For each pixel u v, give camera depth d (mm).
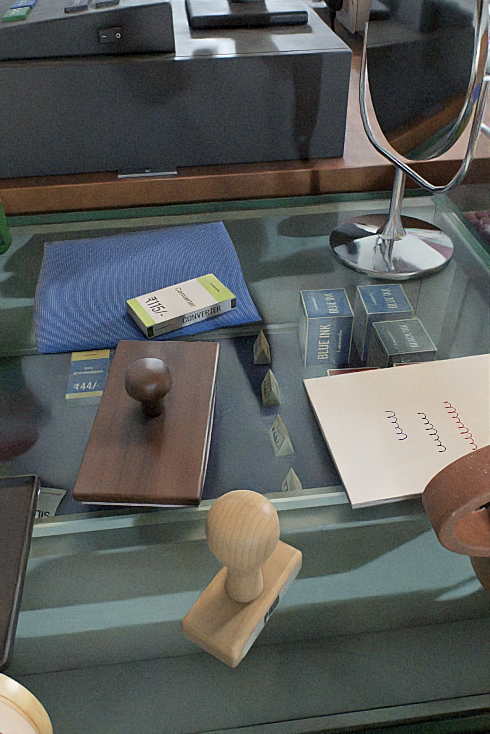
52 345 460
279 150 659
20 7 628
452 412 394
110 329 474
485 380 417
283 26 688
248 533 249
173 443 349
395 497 346
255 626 279
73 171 647
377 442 376
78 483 330
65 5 624
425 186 482
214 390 383
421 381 417
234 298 485
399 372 425
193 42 640
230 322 478
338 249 549
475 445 372
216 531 252
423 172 667
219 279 525
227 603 285
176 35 665
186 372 391
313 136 654
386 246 541
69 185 631
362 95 554
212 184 648
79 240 580
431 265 526
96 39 594
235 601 286
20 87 590
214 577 297
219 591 290
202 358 400
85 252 563
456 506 254
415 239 549
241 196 660
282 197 668
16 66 583
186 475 333
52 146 629
